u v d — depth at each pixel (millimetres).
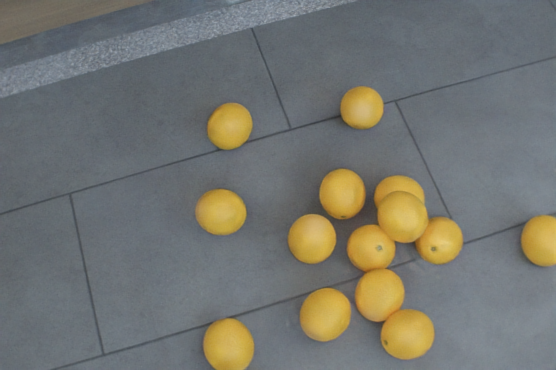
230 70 1399
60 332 1157
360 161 1295
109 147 1322
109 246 1228
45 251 1226
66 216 1257
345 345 1138
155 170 1297
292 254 1214
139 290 1189
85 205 1267
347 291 1180
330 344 1139
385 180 1206
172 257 1216
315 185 1275
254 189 1274
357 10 1464
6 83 1401
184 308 1173
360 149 1307
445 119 1334
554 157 1290
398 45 1419
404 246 1215
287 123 1337
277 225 1240
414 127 1327
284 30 1443
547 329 1139
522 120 1330
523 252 1204
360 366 1121
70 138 1334
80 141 1331
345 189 1184
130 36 1447
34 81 1401
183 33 1447
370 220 1240
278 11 1468
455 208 1247
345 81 1380
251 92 1372
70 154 1318
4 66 1412
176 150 1316
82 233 1241
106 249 1226
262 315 1164
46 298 1185
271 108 1354
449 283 1182
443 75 1382
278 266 1204
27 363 1132
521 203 1248
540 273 1185
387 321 1097
